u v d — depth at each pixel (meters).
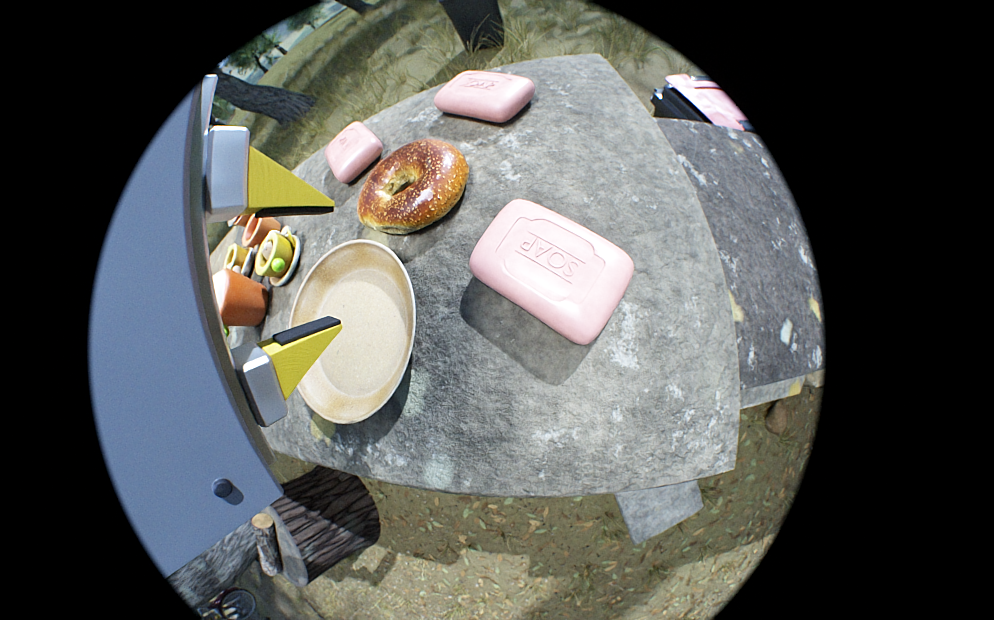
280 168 0.051
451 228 0.178
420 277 0.185
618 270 0.111
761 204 0.122
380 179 0.179
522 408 0.152
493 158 0.169
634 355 0.129
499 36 0.880
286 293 0.253
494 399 0.159
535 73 0.158
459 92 0.157
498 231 0.137
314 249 0.239
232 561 1.051
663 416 0.119
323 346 0.087
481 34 0.848
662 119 0.169
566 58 0.145
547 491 0.141
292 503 0.766
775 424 0.407
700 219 0.110
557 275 0.123
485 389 0.161
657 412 0.120
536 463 0.145
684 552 0.534
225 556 1.036
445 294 0.176
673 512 0.541
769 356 0.127
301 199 0.061
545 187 0.153
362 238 0.211
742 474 0.485
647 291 0.127
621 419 0.129
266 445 0.070
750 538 0.393
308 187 0.062
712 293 0.108
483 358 0.163
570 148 0.146
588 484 0.132
